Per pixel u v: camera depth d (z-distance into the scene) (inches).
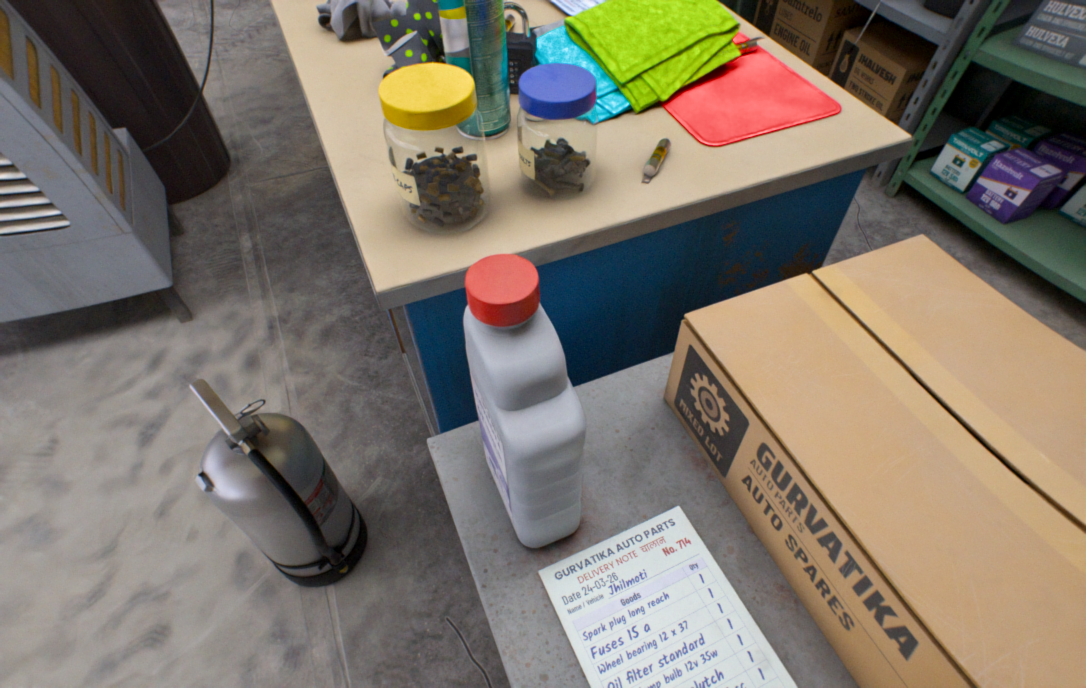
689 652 19.08
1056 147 69.92
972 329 20.56
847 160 25.54
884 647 16.69
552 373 15.93
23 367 63.78
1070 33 62.55
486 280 15.41
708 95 28.37
